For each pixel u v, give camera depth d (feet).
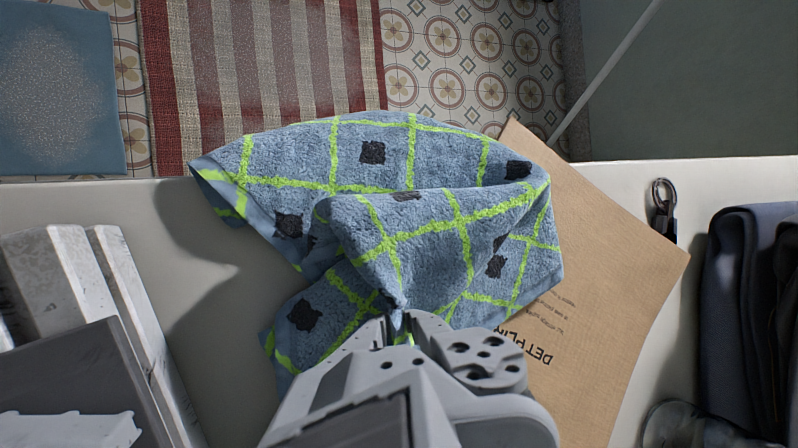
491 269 0.639
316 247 0.510
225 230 0.510
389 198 0.482
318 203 0.492
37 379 0.317
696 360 0.935
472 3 3.726
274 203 0.507
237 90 2.830
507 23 3.899
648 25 3.169
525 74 3.986
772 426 0.892
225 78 2.798
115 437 0.308
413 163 0.587
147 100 2.587
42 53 2.377
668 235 0.847
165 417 0.434
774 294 0.900
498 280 0.649
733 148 2.636
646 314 0.828
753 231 0.857
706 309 0.891
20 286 0.328
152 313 0.465
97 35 2.489
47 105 2.383
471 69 3.709
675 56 2.971
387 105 3.308
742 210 0.914
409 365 0.233
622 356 0.806
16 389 0.312
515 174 0.597
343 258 0.551
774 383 0.898
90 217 0.451
